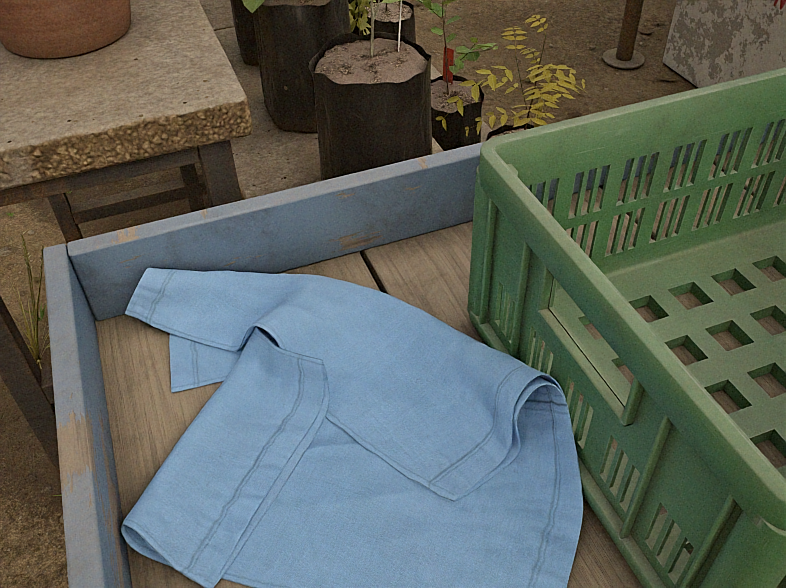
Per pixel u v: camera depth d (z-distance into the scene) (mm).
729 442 328
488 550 473
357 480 512
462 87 1309
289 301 590
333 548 477
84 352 530
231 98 654
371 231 674
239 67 1244
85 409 473
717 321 596
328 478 513
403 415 547
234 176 730
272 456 524
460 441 530
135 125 634
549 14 2806
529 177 531
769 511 316
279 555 473
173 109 643
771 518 317
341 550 475
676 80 2434
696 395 347
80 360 504
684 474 381
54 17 678
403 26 1514
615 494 462
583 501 498
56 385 484
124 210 1505
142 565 474
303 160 1043
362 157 868
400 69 842
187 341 608
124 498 508
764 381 567
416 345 582
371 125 839
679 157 575
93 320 618
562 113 2302
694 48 2343
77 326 531
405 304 608
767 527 320
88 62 709
